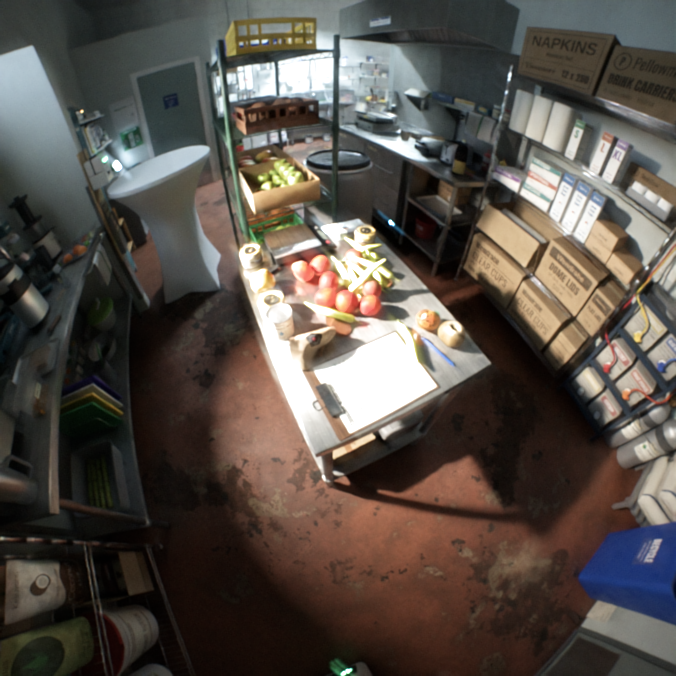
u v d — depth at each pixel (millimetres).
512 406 1645
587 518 1084
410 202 2387
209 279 2181
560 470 1328
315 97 4536
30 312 787
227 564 1066
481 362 844
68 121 844
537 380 1757
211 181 3771
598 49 545
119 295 1886
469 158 1873
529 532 1118
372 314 921
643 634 436
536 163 1227
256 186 1375
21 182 861
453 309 2158
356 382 800
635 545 714
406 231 2511
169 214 1643
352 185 1661
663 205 635
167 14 2137
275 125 894
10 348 772
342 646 804
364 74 4314
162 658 650
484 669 651
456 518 1241
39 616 422
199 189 3648
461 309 2161
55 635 299
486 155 1807
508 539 1116
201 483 1341
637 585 530
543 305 1587
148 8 1941
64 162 970
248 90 3923
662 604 417
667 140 628
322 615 921
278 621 884
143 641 553
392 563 1108
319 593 1003
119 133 2417
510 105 1421
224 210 3131
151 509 1193
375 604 960
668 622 385
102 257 1266
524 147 1539
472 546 1125
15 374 678
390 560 1120
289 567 1091
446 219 1943
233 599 939
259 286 957
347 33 1638
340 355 855
